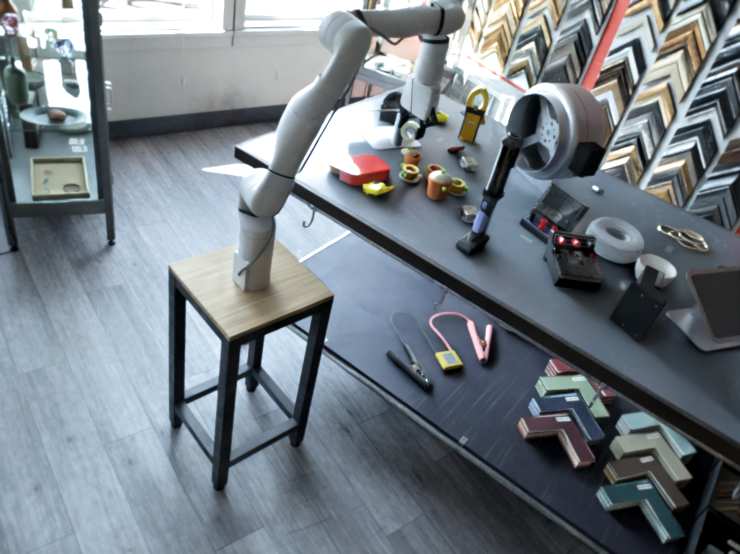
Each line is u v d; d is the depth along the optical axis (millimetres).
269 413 2214
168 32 3224
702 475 2053
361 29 1306
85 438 1994
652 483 1958
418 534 1968
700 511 1883
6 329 2269
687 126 3053
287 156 1430
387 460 2160
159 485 1921
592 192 2168
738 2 2767
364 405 2329
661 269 1800
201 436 1928
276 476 2026
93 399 2113
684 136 3075
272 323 1602
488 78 3894
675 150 3130
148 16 3231
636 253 1822
